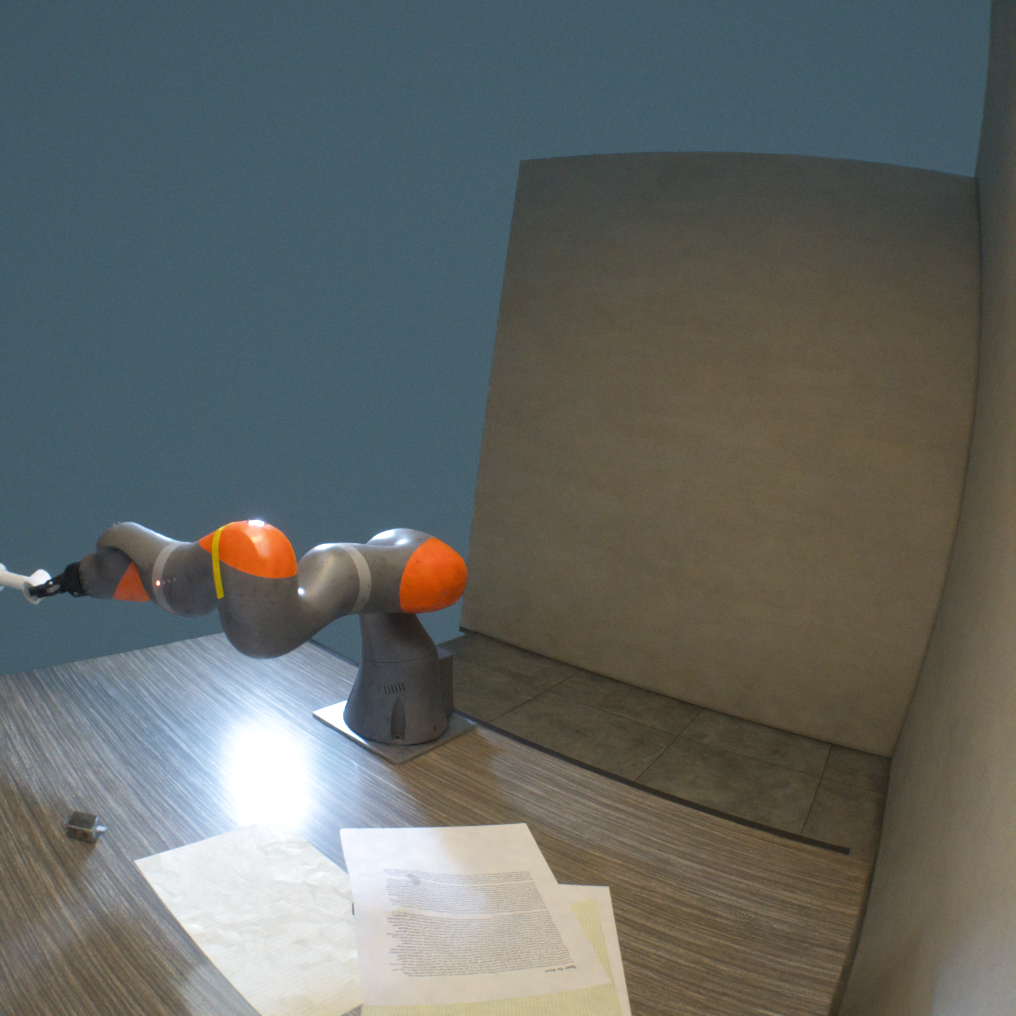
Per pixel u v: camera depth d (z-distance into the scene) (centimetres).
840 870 97.3
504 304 412.3
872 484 298.9
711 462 347.0
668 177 344.6
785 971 72.2
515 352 410.2
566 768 134.3
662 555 366.0
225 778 108.8
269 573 96.1
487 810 115.2
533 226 396.5
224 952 66.0
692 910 88.9
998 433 189.5
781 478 326.1
